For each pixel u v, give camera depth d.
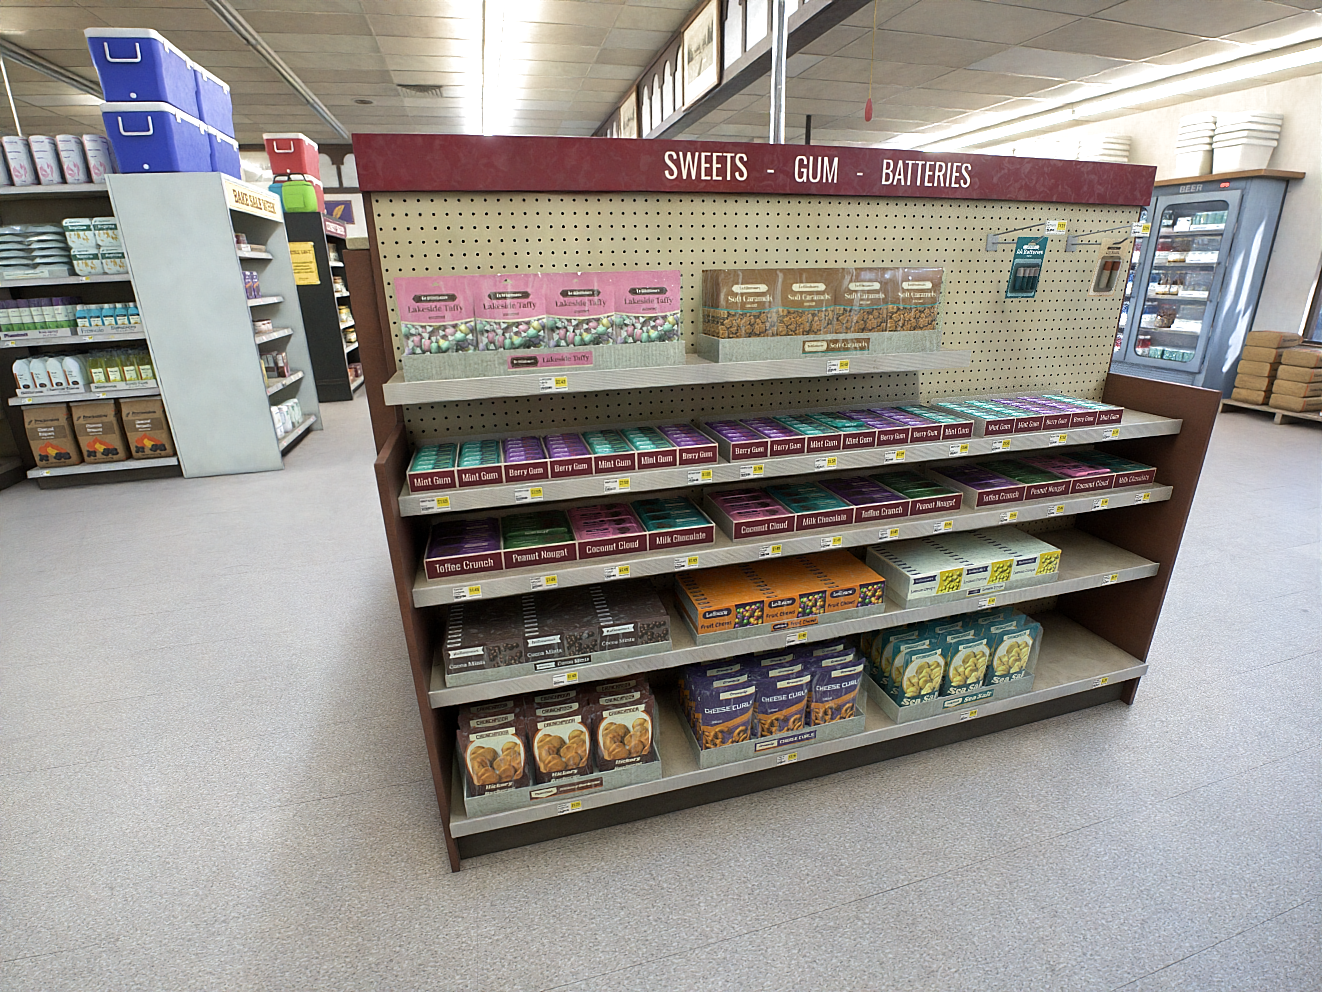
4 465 4.041
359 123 10.000
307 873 1.353
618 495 1.503
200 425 4.065
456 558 1.206
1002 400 1.632
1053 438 1.485
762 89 5.644
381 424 1.361
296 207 5.972
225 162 4.301
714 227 1.356
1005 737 1.715
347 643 2.231
